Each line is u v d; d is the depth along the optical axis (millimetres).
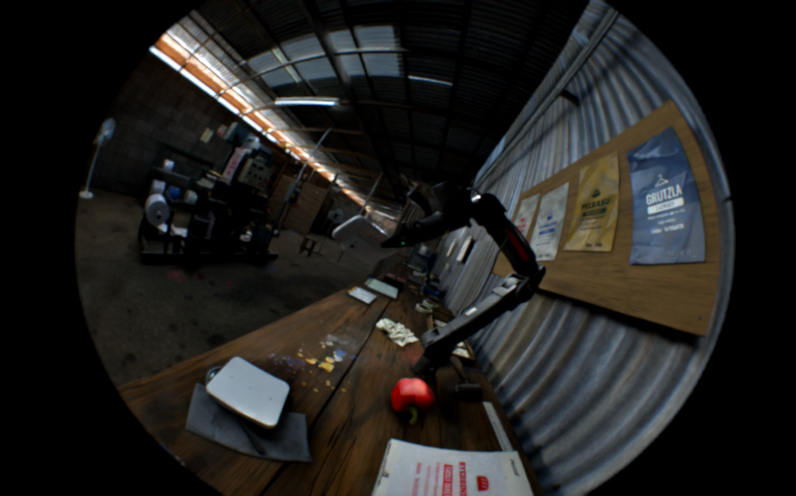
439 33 854
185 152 1590
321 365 306
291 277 2477
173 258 917
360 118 2524
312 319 469
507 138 2344
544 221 619
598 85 296
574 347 288
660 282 103
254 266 2119
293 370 252
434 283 1962
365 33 945
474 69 1236
